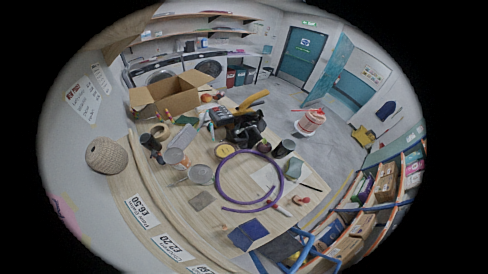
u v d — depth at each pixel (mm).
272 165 493
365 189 854
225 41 1502
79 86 104
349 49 672
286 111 1998
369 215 425
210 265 89
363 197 806
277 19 1000
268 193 413
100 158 114
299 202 389
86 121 150
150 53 1094
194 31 902
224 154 465
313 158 1502
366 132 1558
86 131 145
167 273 50
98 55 146
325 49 1137
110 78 337
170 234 121
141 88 527
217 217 367
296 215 371
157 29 673
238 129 550
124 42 208
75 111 106
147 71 996
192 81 559
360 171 1256
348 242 318
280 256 394
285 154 441
